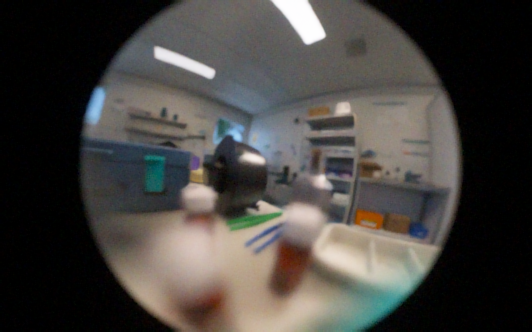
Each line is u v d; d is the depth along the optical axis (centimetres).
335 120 159.5
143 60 76.8
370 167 108.7
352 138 141.9
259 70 151.8
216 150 26.5
